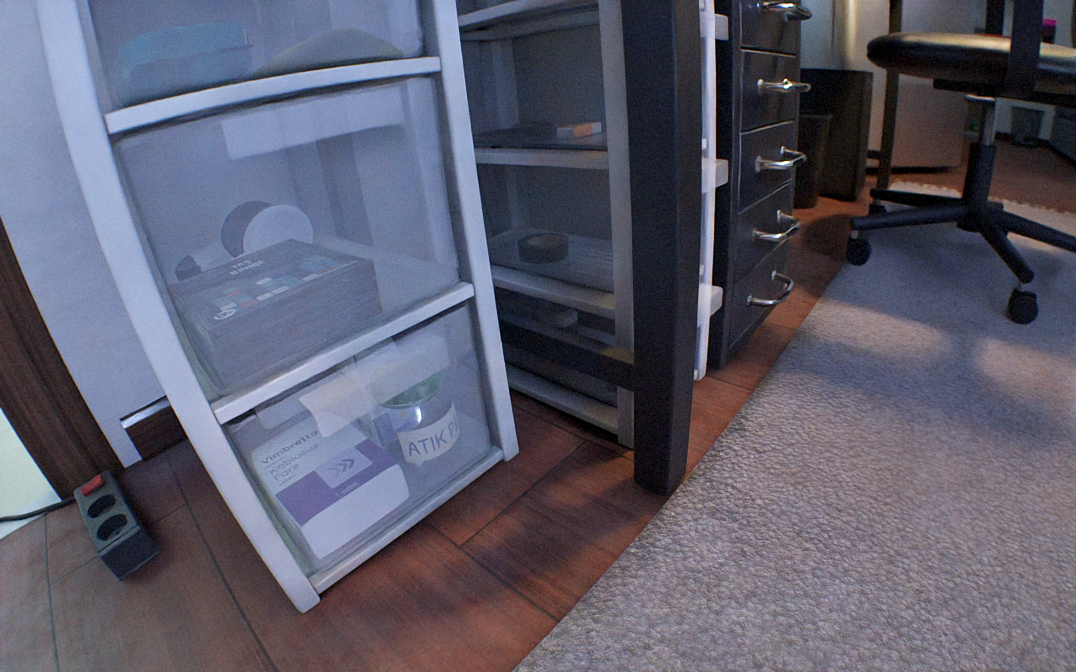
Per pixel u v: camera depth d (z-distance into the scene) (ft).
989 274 2.774
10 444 1.972
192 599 1.248
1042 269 2.787
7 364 1.336
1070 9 7.383
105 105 1.444
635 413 1.454
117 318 1.688
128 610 1.184
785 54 2.111
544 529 1.485
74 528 1.474
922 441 1.569
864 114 4.194
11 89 1.156
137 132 1.571
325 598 1.280
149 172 1.654
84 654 1.021
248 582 1.320
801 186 4.242
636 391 1.414
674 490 1.576
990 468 1.388
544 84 2.129
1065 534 1.082
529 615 1.220
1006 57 1.832
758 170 1.927
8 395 1.358
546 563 1.370
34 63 1.191
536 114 2.234
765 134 1.939
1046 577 0.988
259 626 1.184
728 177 1.769
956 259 3.036
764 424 1.781
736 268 2.006
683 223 1.125
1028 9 1.570
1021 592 0.978
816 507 1.401
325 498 1.320
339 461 1.463
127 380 1.767
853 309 2.508
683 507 1.481
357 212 2.255
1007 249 2.284
